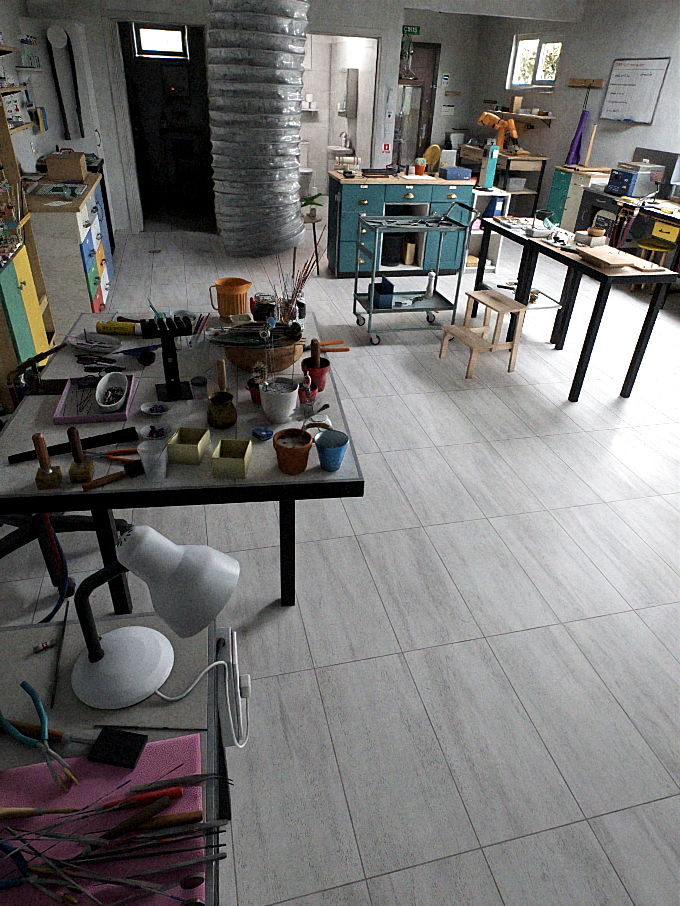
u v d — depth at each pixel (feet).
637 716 5.992
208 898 2.457
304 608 7.024
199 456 5.121
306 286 17.897
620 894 4.653
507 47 27.389
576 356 14.073
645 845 4.964
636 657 6.619
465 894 4.608
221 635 3.952
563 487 9.398
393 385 12.301
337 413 6.074
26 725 2.997
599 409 11.768
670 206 17.763
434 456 10.019
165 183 28.135
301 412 5.302
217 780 3.026
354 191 17.234
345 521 8.442
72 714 3.128
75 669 3.313
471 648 6.628
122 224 22.246
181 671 3.381
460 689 6.172
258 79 4.302
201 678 3.347
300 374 6.845
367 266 18.538
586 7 22.042
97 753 2.912
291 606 7.042
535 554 8.015
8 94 14.199
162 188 29.940
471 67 30.447
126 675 3.233
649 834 5.040
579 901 4.601
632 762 5.577
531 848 4.908
